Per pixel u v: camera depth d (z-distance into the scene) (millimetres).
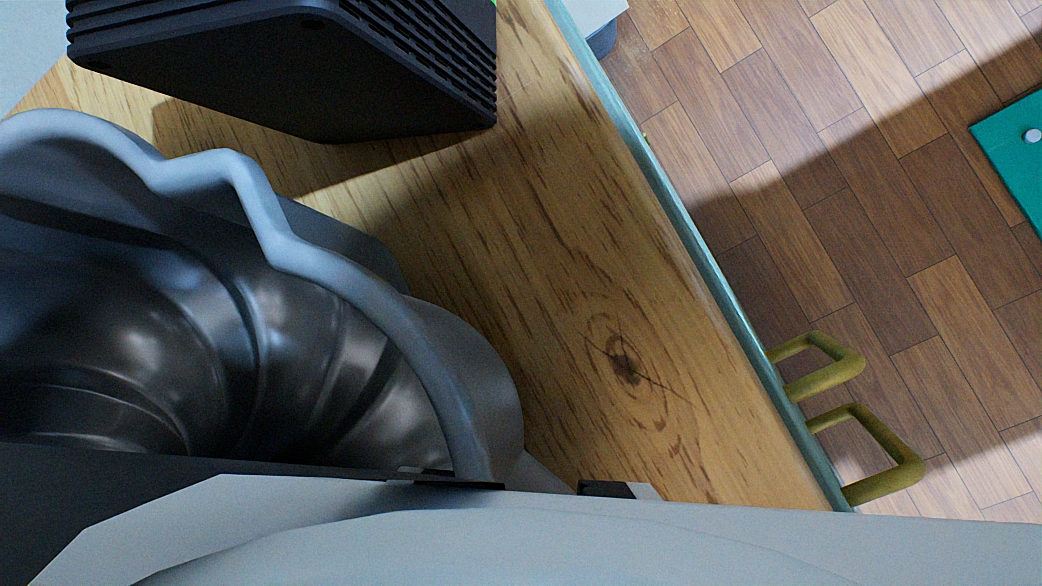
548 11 198
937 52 821
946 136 822
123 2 121
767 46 892
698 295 177
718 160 923
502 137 194
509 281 196
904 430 856
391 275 164
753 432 173
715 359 175
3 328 205
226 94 155
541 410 194
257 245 204
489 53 185
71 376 231
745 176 911
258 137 227
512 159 193
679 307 178
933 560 57
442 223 203
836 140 868
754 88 901
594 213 185
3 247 171
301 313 217
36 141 131
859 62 853
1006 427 814
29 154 136
